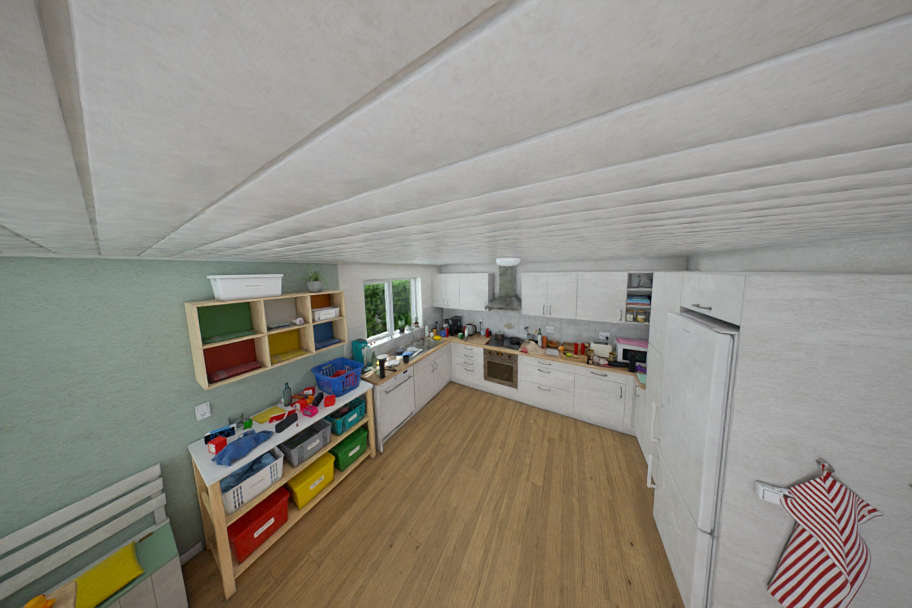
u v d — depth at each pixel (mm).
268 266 1875
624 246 1304
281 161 254
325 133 204
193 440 1524
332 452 2090
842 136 224
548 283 3036
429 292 4057
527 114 181
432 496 1913
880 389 817
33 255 1043
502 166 271
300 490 1718
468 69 140
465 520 1728
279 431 1588
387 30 116
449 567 1458
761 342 951
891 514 831
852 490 871
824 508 871
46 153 222
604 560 1485
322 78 144
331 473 1948
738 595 1071
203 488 1539
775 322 926
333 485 1925
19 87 145
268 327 1735
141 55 126
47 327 1082
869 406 832
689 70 145
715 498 1103
